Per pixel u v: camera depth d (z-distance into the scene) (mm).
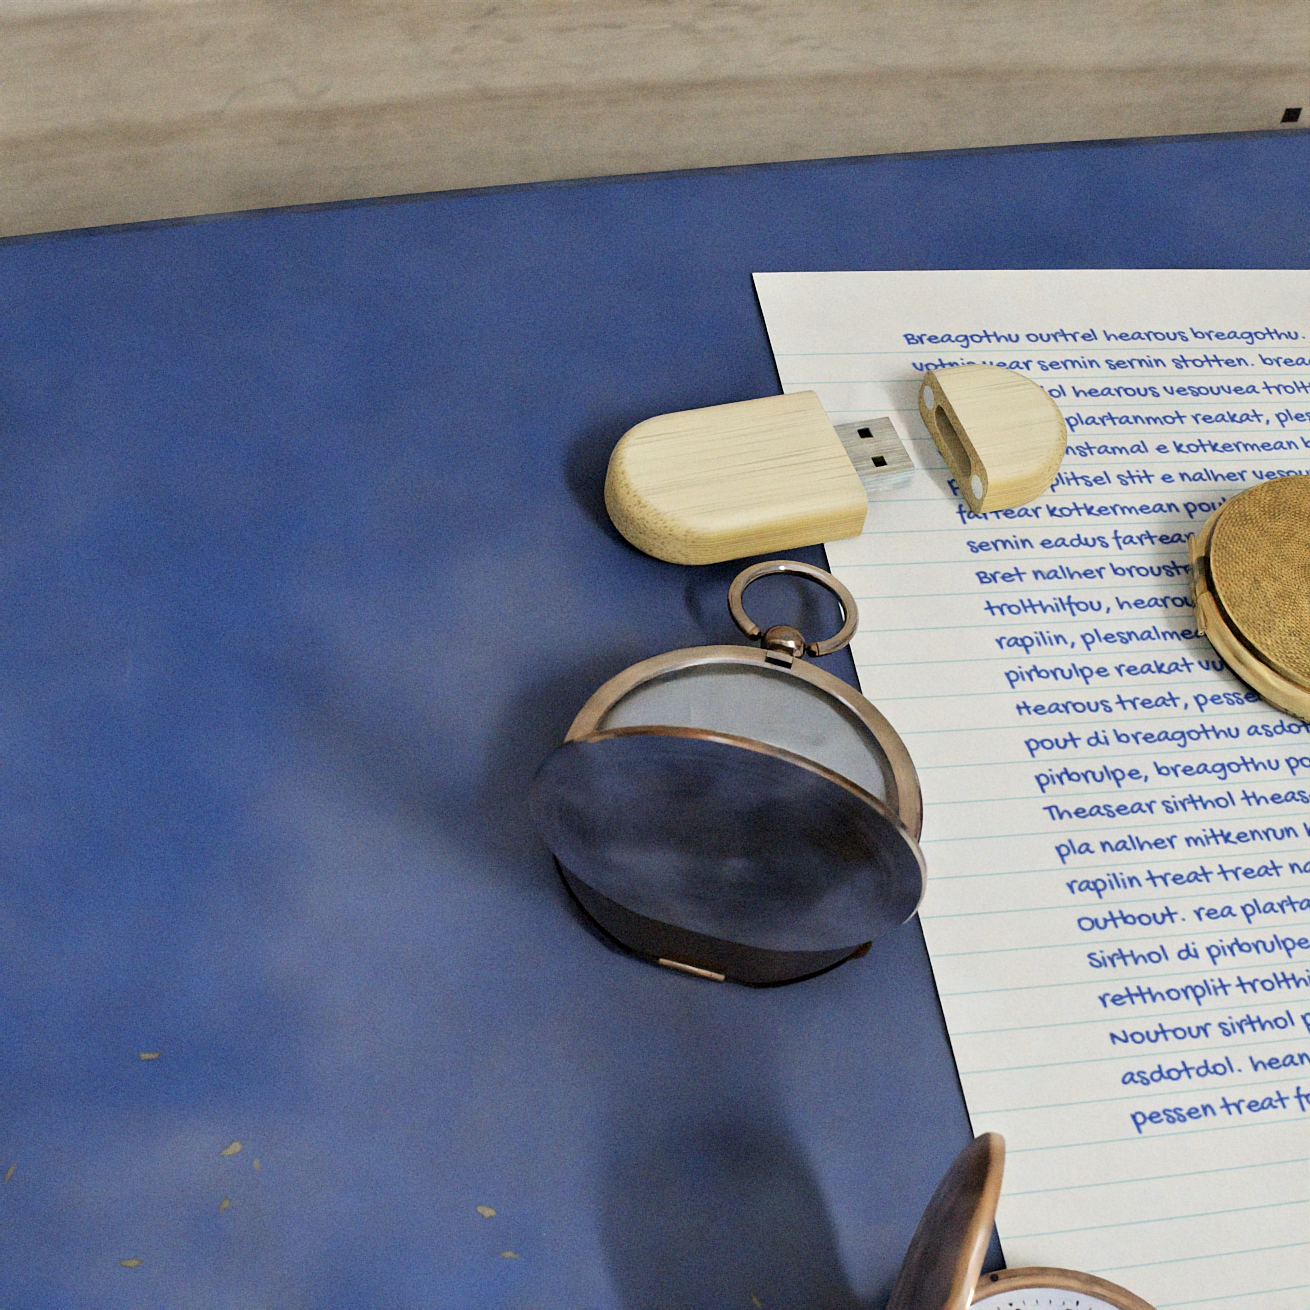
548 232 485
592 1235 370
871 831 349
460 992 391
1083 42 662
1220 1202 384
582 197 492
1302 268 507
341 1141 374
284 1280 360
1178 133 697
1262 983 408
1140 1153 388
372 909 397
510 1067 384
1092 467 467
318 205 484
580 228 487
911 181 506
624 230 488
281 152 624
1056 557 454
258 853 400
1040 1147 386
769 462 443
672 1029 392
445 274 476
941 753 426
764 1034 393
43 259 466
